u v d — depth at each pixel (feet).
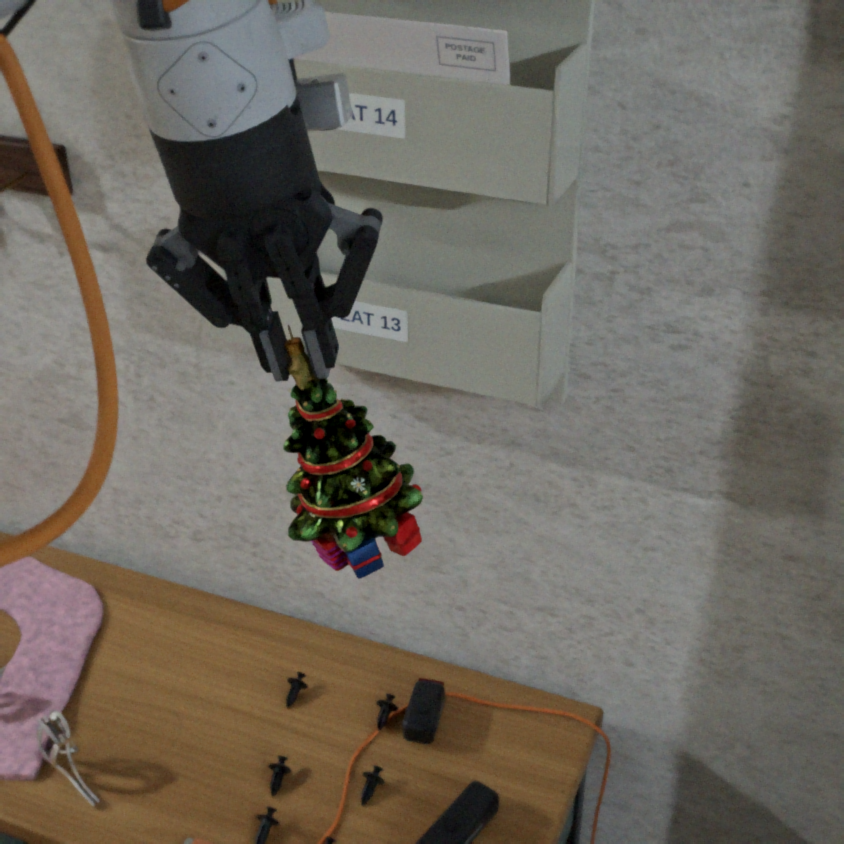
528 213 2.784
